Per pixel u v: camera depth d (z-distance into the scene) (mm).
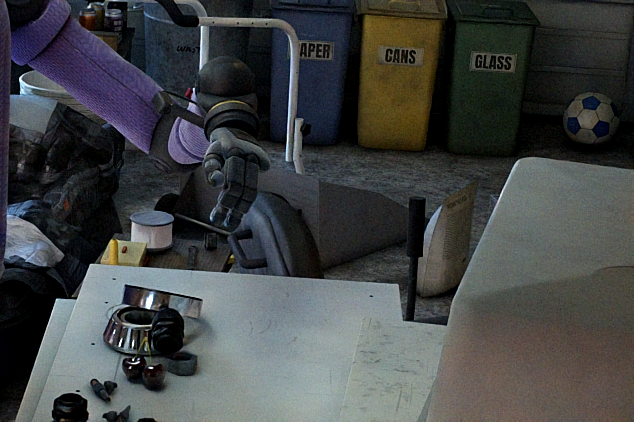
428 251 4961
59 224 4089
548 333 1314
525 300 1346
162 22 6244
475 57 6285
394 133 6394
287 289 2151
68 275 4111
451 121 6393
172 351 1886
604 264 1439
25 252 3944
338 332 2030
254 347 1970
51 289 3933
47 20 2216
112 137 4768
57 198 4291
